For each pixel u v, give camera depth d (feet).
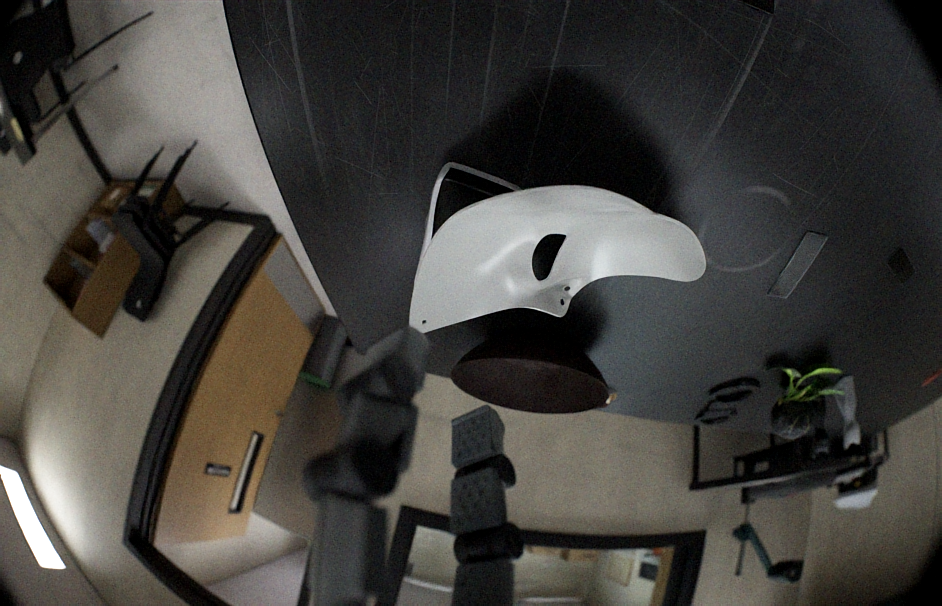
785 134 0.276
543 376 1.303
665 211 0.525
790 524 2.811
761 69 0.219
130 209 3.259
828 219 0.333
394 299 1.088
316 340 8.514
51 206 2.868
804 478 1.885
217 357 4.595
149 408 3.331
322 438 8.098
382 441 0.193
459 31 0.346
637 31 0.273
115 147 3.879
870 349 0.507
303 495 7.184
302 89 0.462
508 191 0.551
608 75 0.350
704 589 2.537
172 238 4.167
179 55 2.311
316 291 7.852
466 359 0.987
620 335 0.946
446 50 0.378
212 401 4.520
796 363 0.777
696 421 1.475
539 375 1.310
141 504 2.603
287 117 0.522
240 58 0.389
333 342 8.560
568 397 1.240
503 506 0.275
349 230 0.817
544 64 0.367
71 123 2.535
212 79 2.813
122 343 3.757
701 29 0.224
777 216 0.409
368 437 0.185
